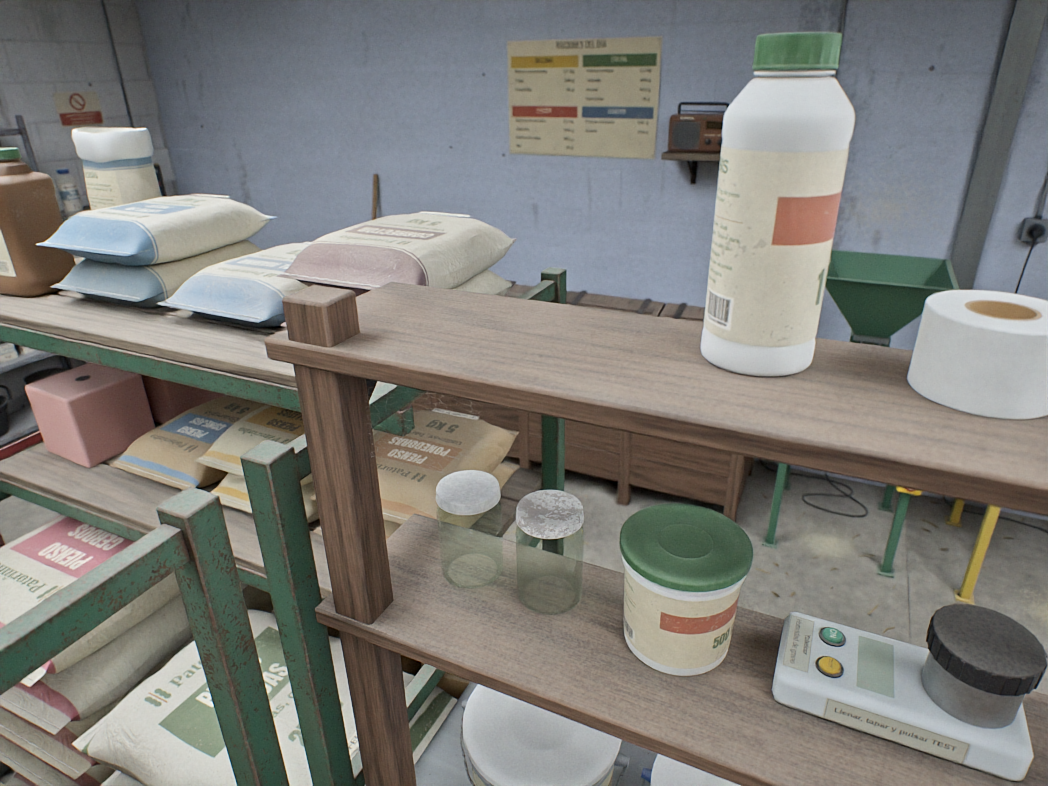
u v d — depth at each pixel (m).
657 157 3.126
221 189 4.353
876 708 0.591
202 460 1.399
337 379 0.616
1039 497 0.395
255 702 0.739
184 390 1.797
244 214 1.471
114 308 1.352
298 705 0.859
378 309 0.694
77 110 3.865
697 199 3.124
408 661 1.746
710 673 0.671
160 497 1.496
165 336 1.205
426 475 1.249
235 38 3.859
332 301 0.594
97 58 3.921
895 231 2.834
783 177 0.467
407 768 0.871
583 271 3.504
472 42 3.287
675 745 0.603
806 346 0.528
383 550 0.733
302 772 1.227
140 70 4.160
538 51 3.164
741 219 0.492
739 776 0.583
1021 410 0.460
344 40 3.574
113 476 1.577
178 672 1.435
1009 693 0.543
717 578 0.612
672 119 2.887
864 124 2.734
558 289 1.329
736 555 0.643
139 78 4.163
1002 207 2.647
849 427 0.456
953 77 2.556
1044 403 0.459
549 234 3.505
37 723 1.418
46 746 1.527
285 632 0.805
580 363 0.561
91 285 1.344
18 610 1.417
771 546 2.874
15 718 1.581
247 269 1.284
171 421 1.641
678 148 2.924
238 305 1.199
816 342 0.595
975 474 0.406
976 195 2.642
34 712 1.443
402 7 3.368
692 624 0.635
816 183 0.468
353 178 3.888
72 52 3.796
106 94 4.001
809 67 0.451
